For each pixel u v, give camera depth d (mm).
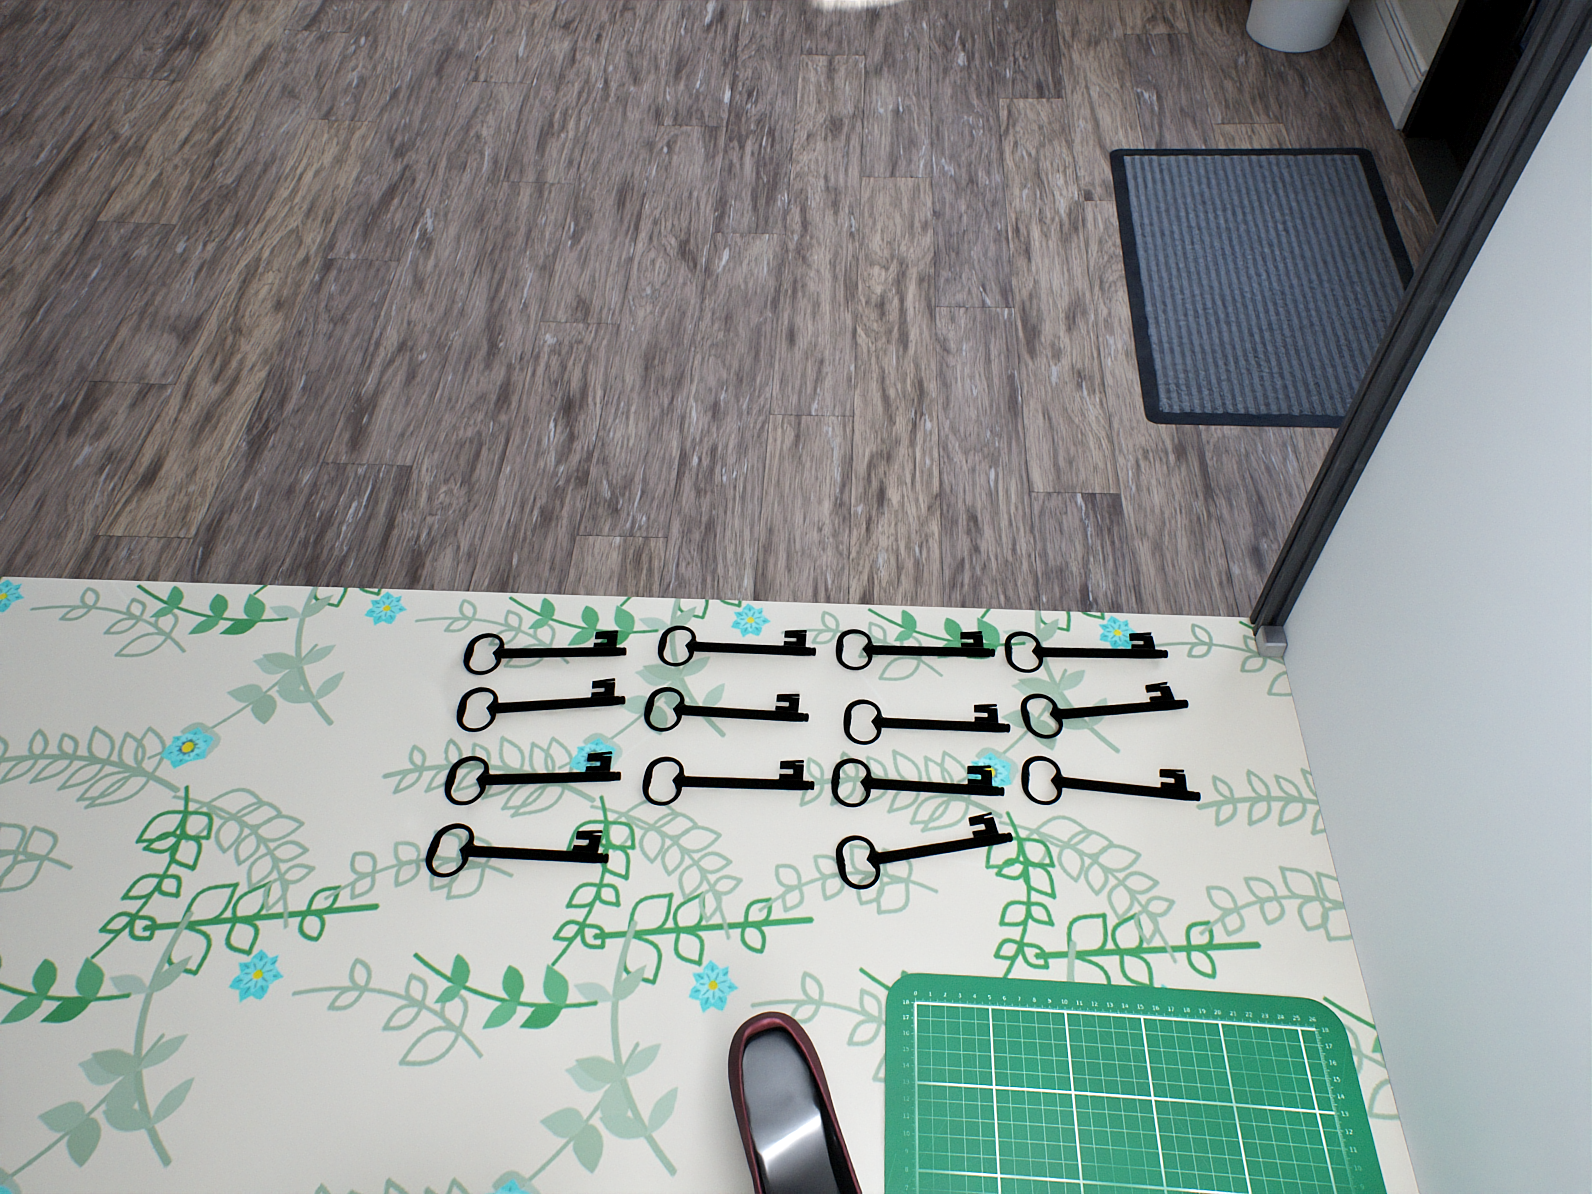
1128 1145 778
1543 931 635
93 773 949
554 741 960
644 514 2101
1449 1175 730
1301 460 2163
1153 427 2218
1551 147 656
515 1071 810
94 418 2246
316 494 2133
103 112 2829
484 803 928
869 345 2363
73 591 1055
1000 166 2714
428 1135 788
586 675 998
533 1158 778
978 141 2772
